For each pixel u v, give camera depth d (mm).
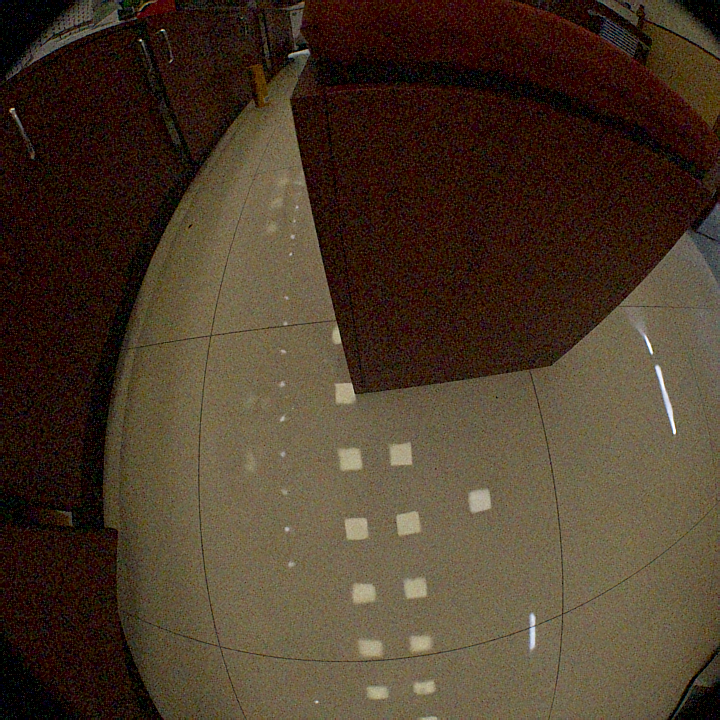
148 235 613
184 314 558
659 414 452
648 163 113
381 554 382
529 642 295
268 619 328
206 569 357
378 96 98
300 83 105
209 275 600
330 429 462
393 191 152
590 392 480
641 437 436
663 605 258
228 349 521
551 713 187
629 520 370
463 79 97
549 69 79
